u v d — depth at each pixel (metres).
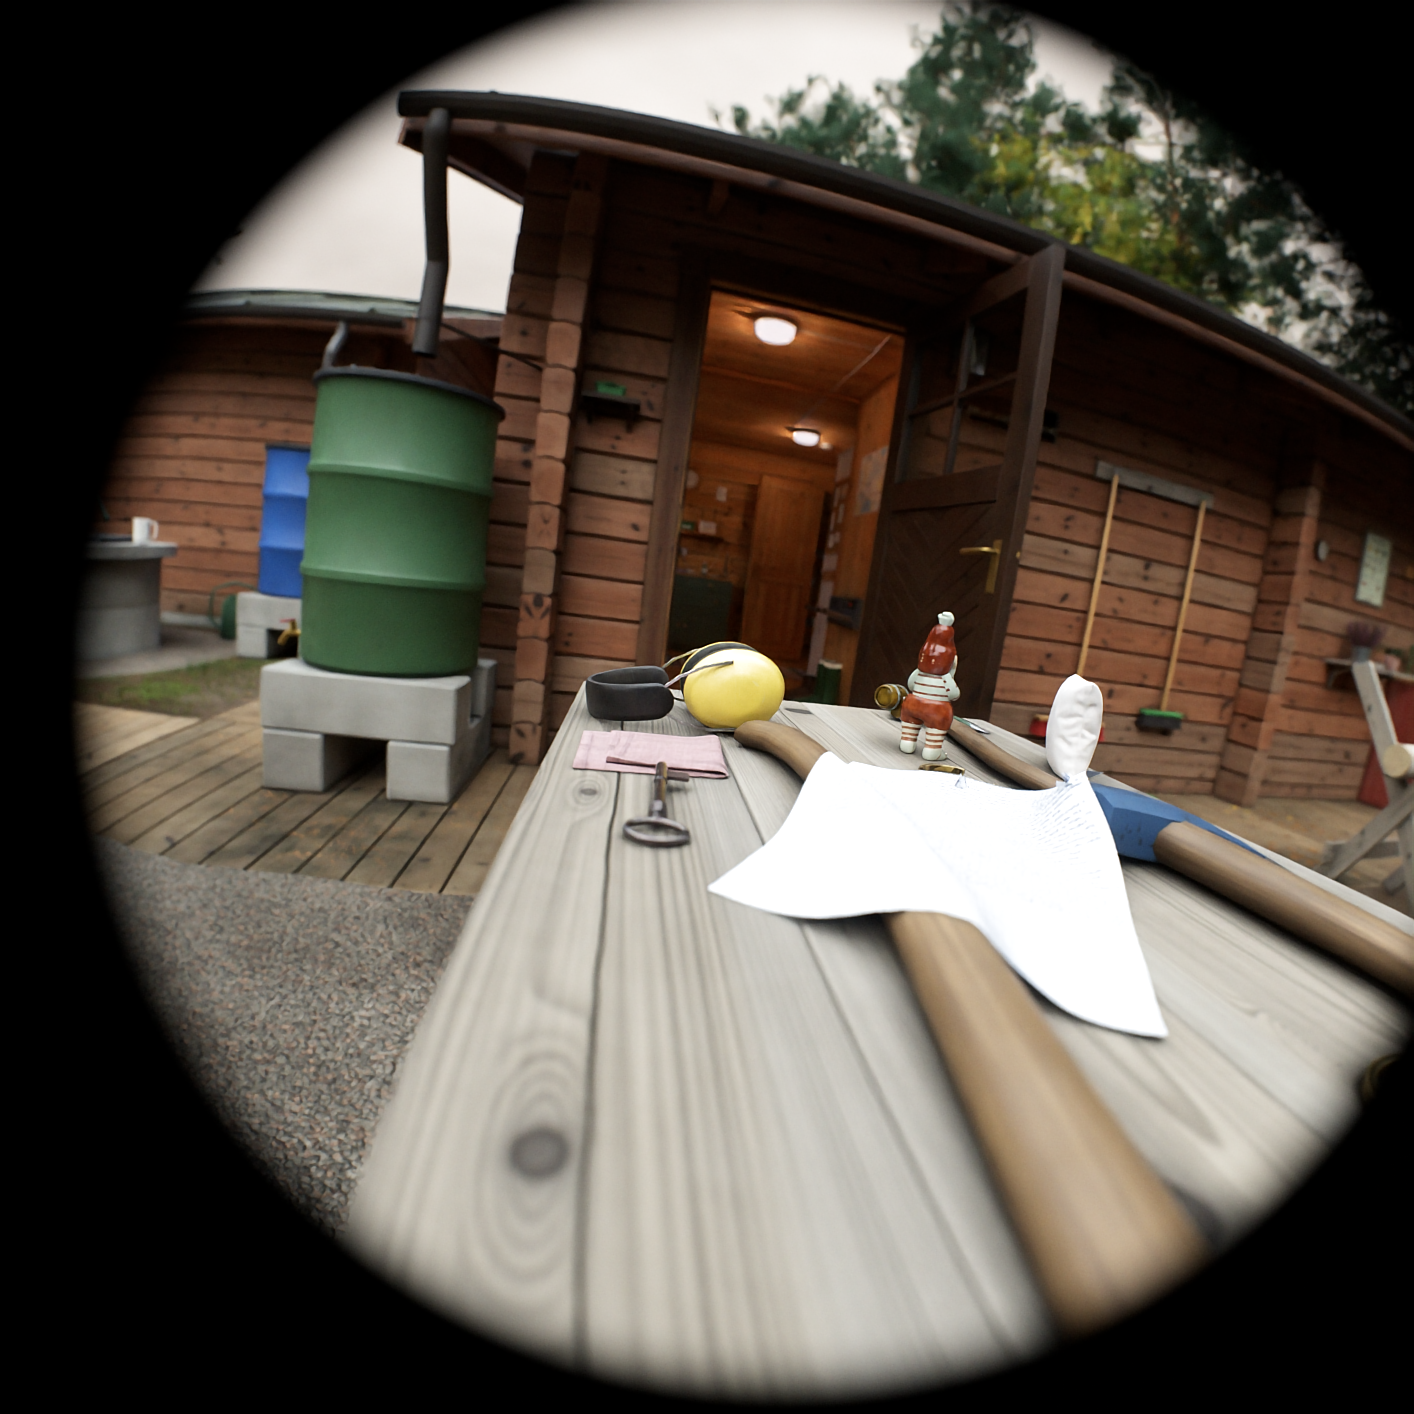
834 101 12.818
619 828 0.346
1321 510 3.351
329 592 1.740
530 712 2.358
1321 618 3.494
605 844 0.323
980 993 0.196
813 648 5.318
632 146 1.751
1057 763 0.608
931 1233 0.134
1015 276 1.942
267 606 3.381
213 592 3.762
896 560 2.555
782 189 1.876
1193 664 3.344
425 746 1.855
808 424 5.528
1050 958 0.267
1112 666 3.177
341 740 1.919
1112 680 3.193
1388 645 3.708
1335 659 3.588
